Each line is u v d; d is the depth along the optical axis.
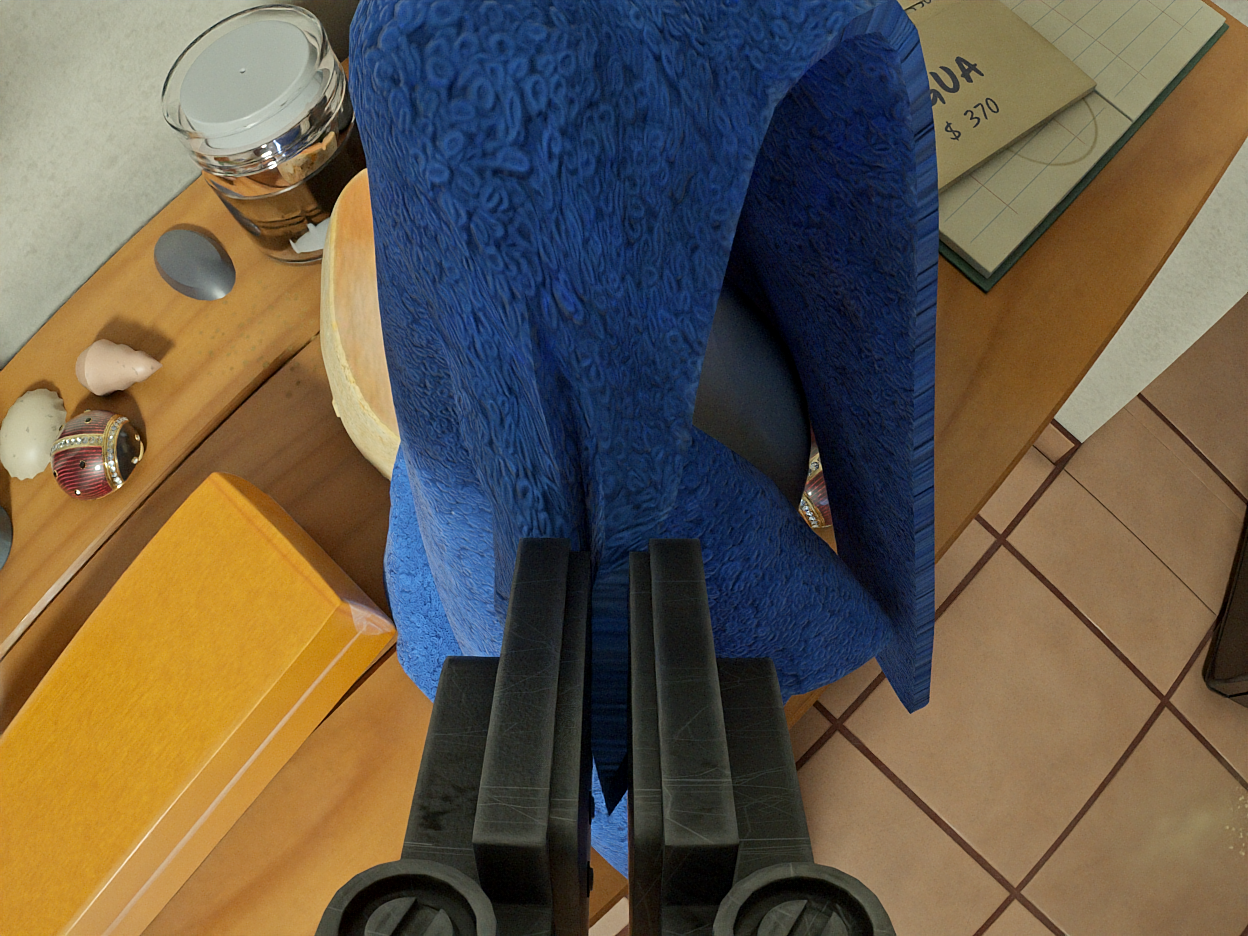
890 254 0.098
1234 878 0.965
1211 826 0.993
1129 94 0.408
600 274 0.077
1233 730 1.034
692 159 0.074
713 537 0.121
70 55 0.334
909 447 0.117
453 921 0.055
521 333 0.080
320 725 0.330
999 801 1.033
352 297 0.329
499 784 0.061
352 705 0.332
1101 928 0.962
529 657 0.073
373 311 0.332
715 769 0.062
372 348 0.326
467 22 0.069
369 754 0.326
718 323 0.131
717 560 0.123
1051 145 0.397
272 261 0.402
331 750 0.327
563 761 0.064
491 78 0.069
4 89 0.317
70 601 0.350
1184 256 0.740
